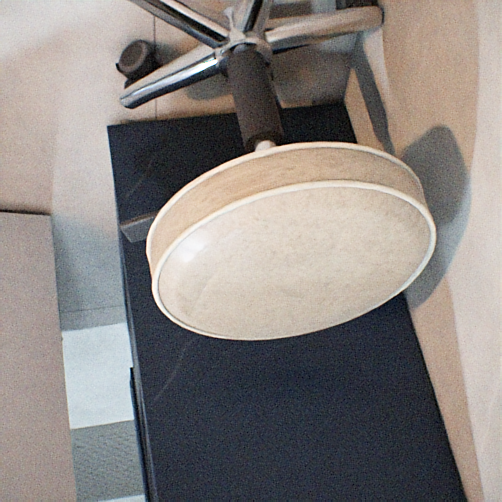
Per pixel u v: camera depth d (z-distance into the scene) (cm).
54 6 126.3
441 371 122.1
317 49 142.6
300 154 94.9
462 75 104.1
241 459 118.6
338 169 94.5
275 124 114.6
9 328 147.7
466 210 107.7
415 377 126.4
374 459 119.7
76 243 173.9
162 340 127.0
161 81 128.3
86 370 217.3
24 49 131.7
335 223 96.6
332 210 95.0
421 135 119.3
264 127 113.7
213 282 101.6
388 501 116.8
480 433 111.1
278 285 103.9
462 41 102.9
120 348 211.3
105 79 139.7
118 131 145.9
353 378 125.7
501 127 95.9
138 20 131.2
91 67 137.1
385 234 100.2
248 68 118.8
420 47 115.8
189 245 97.1
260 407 122.6
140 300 130.1
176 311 107.5
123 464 269.0
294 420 122.0
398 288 114.2
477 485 113.8
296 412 122.6
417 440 121.5
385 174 97.1
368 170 95.9
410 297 131.2
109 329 203.1
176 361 125.4
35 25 128.4
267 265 100.0
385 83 130.9
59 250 174.8
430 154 117.0
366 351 128.1
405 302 133.7
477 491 114.0
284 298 106.6
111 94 142.7
